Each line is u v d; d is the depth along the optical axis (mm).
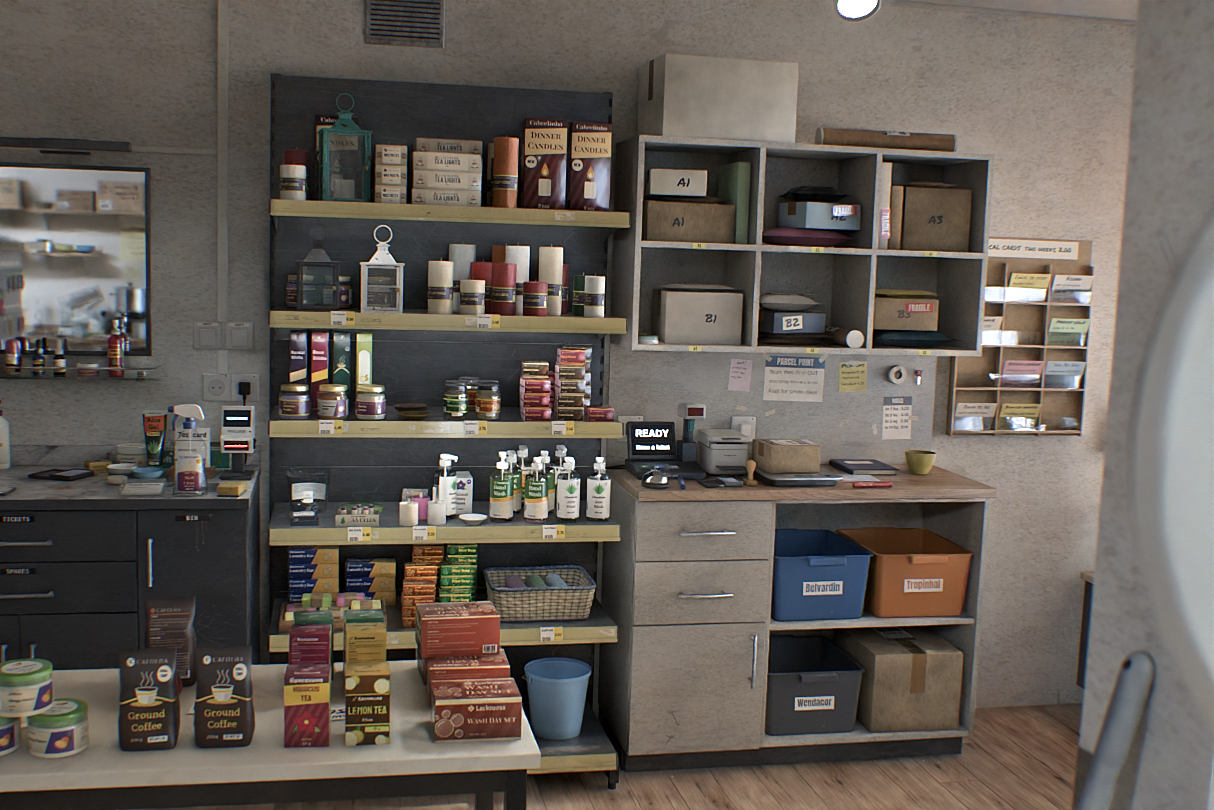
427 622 2408
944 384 4403
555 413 3739
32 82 3704
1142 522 472
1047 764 4081
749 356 4234
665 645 3825
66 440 3848
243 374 3921
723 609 3847
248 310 3908
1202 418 454
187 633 2413
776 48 4136
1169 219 1049
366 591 3862
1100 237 4453
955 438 4437
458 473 3867
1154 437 463
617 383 4155
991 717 4497
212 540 3444
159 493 3422
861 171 4031
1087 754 1156
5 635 3366
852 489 3868
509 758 2155
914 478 4101
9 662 2106
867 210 3984
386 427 3542
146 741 2107
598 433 3662
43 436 3833
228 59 3805
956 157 3965
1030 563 4557
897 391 4356
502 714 2208
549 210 3571
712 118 3799
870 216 3961
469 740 2202
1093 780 1070
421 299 3900
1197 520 459
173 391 3893
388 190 3522
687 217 3863
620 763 3950
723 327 3931
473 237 3908
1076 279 4400
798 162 4189
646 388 4177
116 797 2056
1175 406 457
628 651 3846
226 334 3894
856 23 4180
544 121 3596
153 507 3385
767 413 4271
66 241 3759
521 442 4018
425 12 3894
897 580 4006
